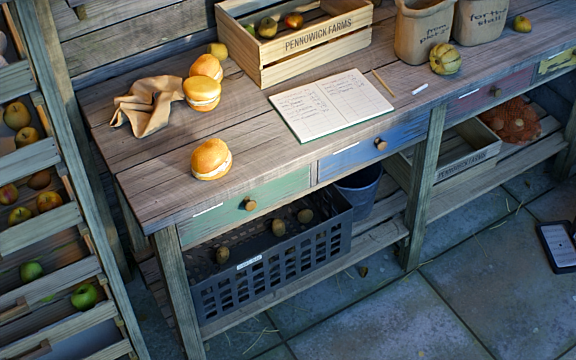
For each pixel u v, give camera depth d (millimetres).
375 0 2110
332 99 1777
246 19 1990
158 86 1793
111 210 2257
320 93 1797
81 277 1572
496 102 2063
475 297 2342
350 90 1804
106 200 2120
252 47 1767
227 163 1590
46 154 1304
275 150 1653
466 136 2585
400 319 2286
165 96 1685
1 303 1474
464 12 1887
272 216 2342
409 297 2352
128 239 2389
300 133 1679
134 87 1780
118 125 1715
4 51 1283
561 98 2705
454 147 2582
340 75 1855
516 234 2549
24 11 1079
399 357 2178
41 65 1161
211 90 1726
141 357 1882
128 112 1700
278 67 1810
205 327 2023
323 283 2409
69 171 1345
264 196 1716
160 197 1545
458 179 2401
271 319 2304
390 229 2294
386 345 2213
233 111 1769
